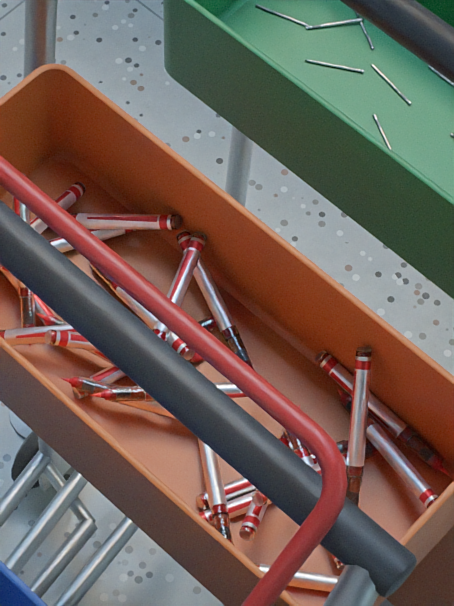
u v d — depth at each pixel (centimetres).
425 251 122.5
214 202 116.4
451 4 132.1
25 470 186.5
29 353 121.3
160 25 234.9
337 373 118.7
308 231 218.6
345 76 134.2
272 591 87.5
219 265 123.4
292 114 123.2
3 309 123.1
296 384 120.5
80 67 231.0
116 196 128.0
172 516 106.4
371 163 119.5
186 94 229.0
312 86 133.6
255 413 119.3
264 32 136.2
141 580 194.6
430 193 116.2
